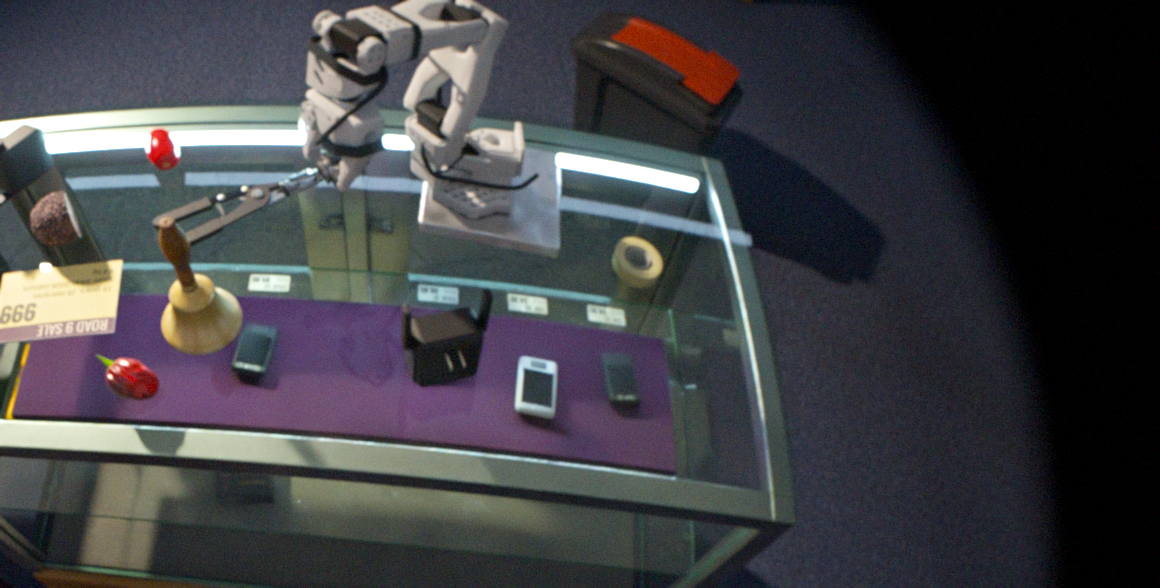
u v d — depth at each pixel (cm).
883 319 153.8
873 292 156.5
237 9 234.5
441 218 78.0
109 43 241.2
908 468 142.5
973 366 141.1
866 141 168.6
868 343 153.7
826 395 154.1
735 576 150.1
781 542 148.9
